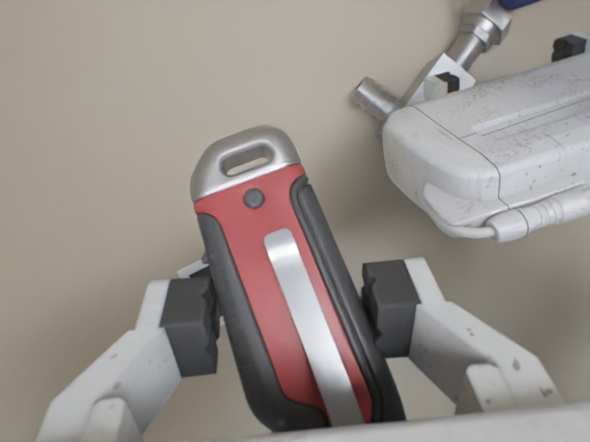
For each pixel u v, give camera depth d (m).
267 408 0.097
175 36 0.313
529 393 0.074
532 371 0.077
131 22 0.309
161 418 0.342
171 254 0.329
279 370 0.098
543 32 0.339
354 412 0.093
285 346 0.098
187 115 0.320
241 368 0.100
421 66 0.333
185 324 0.093
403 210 0.343
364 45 0.327
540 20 0.338
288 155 0.106
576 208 0.164
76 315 0.327
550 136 0.176
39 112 0.310
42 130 0.311
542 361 0.369
